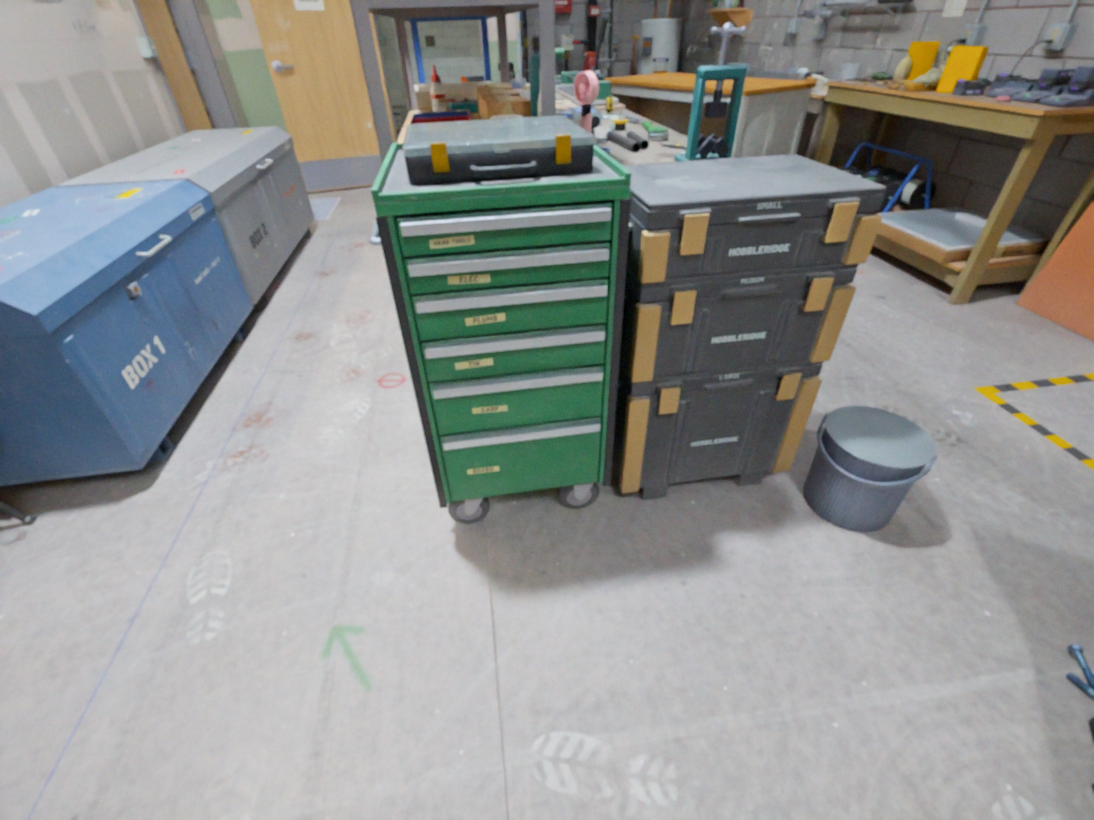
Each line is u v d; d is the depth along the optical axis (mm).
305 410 2039
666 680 1166
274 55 4146
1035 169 2239
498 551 1465
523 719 1108
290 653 1240
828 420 1469
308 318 2698
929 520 1513
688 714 1107
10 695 1178
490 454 1318
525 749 1062
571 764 1038
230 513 1609
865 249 1173
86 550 1508
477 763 1044
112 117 2795
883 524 1478
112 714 1139
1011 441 1781
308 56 4226
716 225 1097
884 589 1335
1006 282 2824
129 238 1749
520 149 971
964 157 3044
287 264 3340
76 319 1460
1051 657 1184
